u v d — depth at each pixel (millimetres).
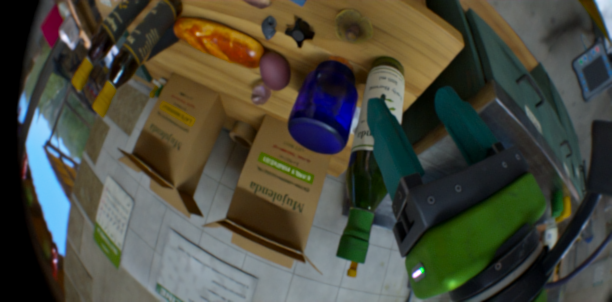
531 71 752
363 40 297
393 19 266
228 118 732
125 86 739
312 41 347
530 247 54
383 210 863
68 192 1058
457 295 73
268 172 551
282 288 682
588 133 741
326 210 847
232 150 830
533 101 354
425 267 80
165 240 601
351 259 207
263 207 514
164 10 277
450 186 92
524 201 76
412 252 97
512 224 70
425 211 85
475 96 282
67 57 1221
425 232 85
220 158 803
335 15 291
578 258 1091
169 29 349
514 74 349
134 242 532
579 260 1043
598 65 239
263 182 538
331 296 714
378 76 305
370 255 818
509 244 62
